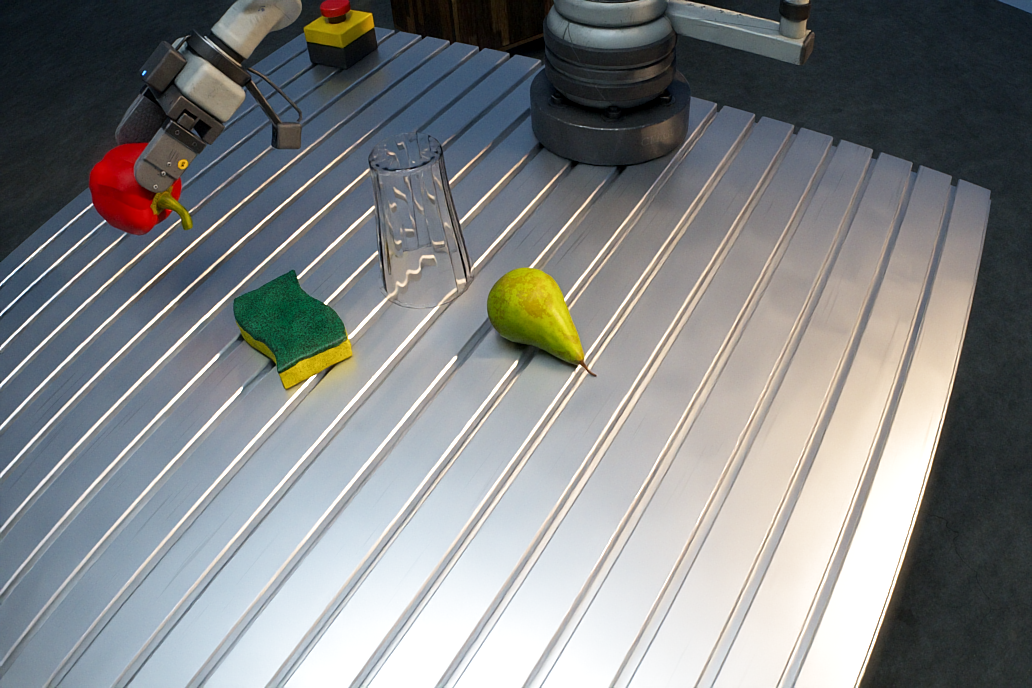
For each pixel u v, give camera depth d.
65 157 2.432
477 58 1.050
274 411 0.664
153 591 0.554
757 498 0.587
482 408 0.659
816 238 0.777
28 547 0.578
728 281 0.741
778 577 0.543
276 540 0.582
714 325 0.705
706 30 0.796
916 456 0.601
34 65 3.027
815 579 0.539
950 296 0.716
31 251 0.839
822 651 0.503
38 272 0.812
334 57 1.047
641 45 0.791
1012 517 1.389
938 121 2.300
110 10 3.327
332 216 0.835
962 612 1.275
